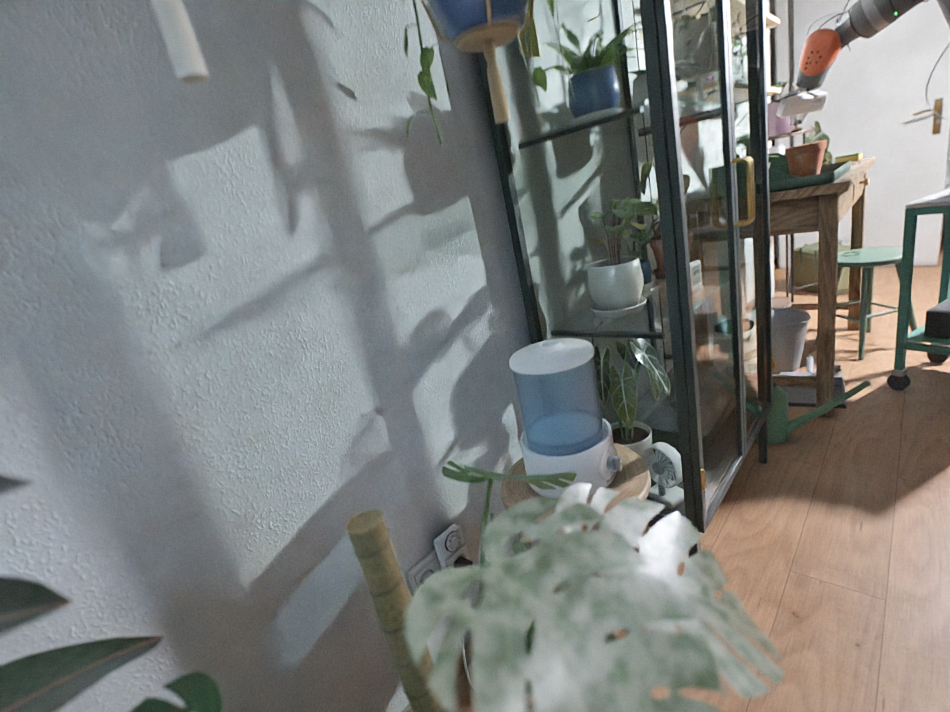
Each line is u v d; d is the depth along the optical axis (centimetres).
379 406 92.2
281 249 76.0
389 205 90.8
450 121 100.8
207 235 67.9
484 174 109.6
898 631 100.3
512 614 34.4
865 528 127.6
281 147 74.9
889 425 167.9
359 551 47.2
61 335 56.8
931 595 106.1
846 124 335.0
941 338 174.3
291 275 77.5
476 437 113.4
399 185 92.2
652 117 83.3
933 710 85.6
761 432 159.5
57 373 56.8
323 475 84.2
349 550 89.1
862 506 135.2
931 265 328.0
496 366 117.1
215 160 68.0
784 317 232.9
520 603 35.5
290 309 77.8
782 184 162.7
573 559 39.7
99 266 59.1
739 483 156.1
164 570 66.5
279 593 79.4
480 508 116.1
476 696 28.2
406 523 99.0
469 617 33.4
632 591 38.8
